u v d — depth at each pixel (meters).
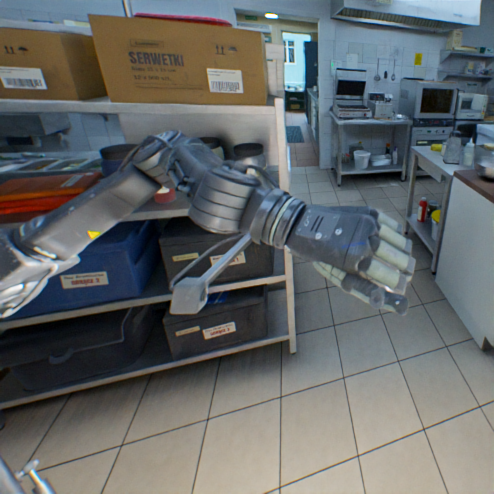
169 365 1.252
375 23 3.532
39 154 1.540
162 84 0.890
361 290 0.264
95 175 1.092
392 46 3.768
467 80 4.324
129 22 0.814
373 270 0.263
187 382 1.319
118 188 0.456
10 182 0.990
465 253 1.680
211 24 0.907
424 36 3.865
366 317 1.727
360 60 3.697
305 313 1.723
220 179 0.286
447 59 4.093
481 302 1.556
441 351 1.550
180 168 0.372
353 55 3.642
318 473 1.058
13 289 0.416
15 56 0.780
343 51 3.588
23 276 0.418
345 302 1.822
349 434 1.176
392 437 1.176
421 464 1.103
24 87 0.809
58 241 0.435
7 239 0.413
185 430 1.151
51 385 1.129
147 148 0.464
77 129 2.996
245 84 0.970
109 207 0.457
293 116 7.617
